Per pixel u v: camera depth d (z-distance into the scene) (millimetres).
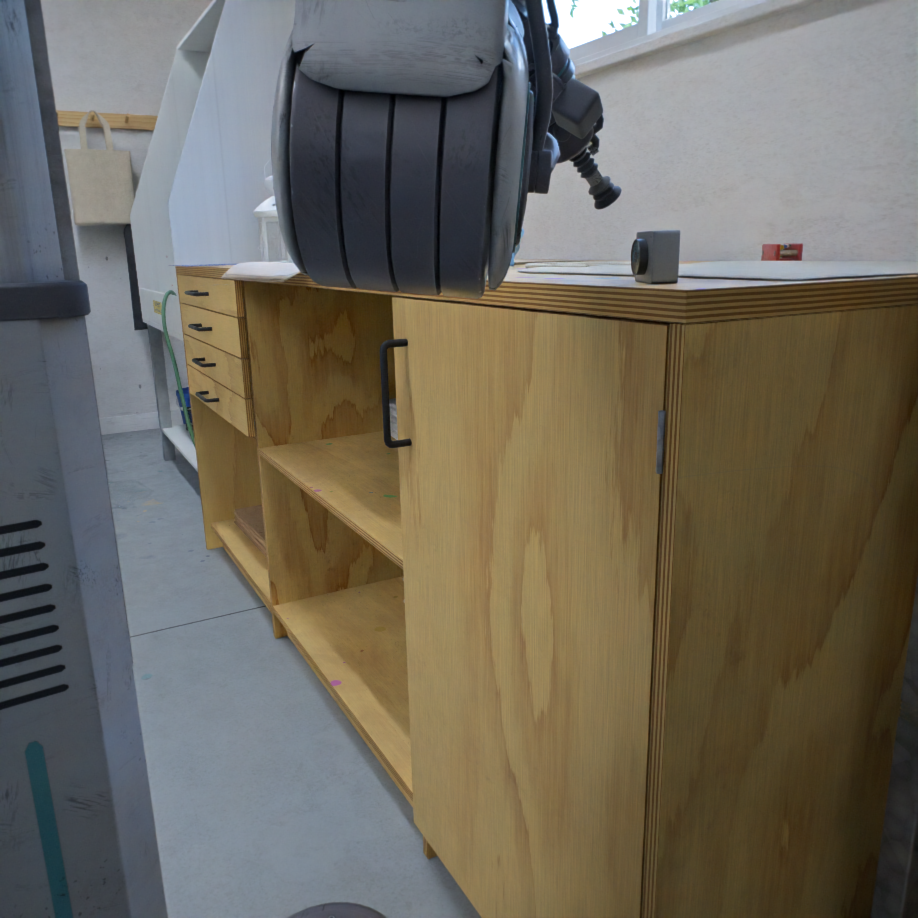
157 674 1816
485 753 968
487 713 948
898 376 711
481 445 868
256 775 1458
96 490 407
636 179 1589
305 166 255
